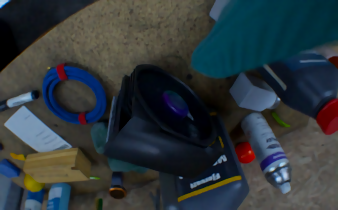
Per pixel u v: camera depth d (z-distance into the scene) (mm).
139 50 271
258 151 337
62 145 389
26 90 281
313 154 406
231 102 364
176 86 287
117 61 277
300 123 452
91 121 331
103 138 323
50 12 912
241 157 435
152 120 174
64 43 242
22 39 972
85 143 393
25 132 347
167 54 281
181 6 234
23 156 399
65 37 237
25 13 864
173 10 236
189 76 312
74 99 312
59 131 359
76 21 225
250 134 368
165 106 221
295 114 421
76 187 532
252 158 432
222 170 265
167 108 220
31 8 856
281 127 448
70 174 385
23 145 376
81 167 387
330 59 261
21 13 855
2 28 813
